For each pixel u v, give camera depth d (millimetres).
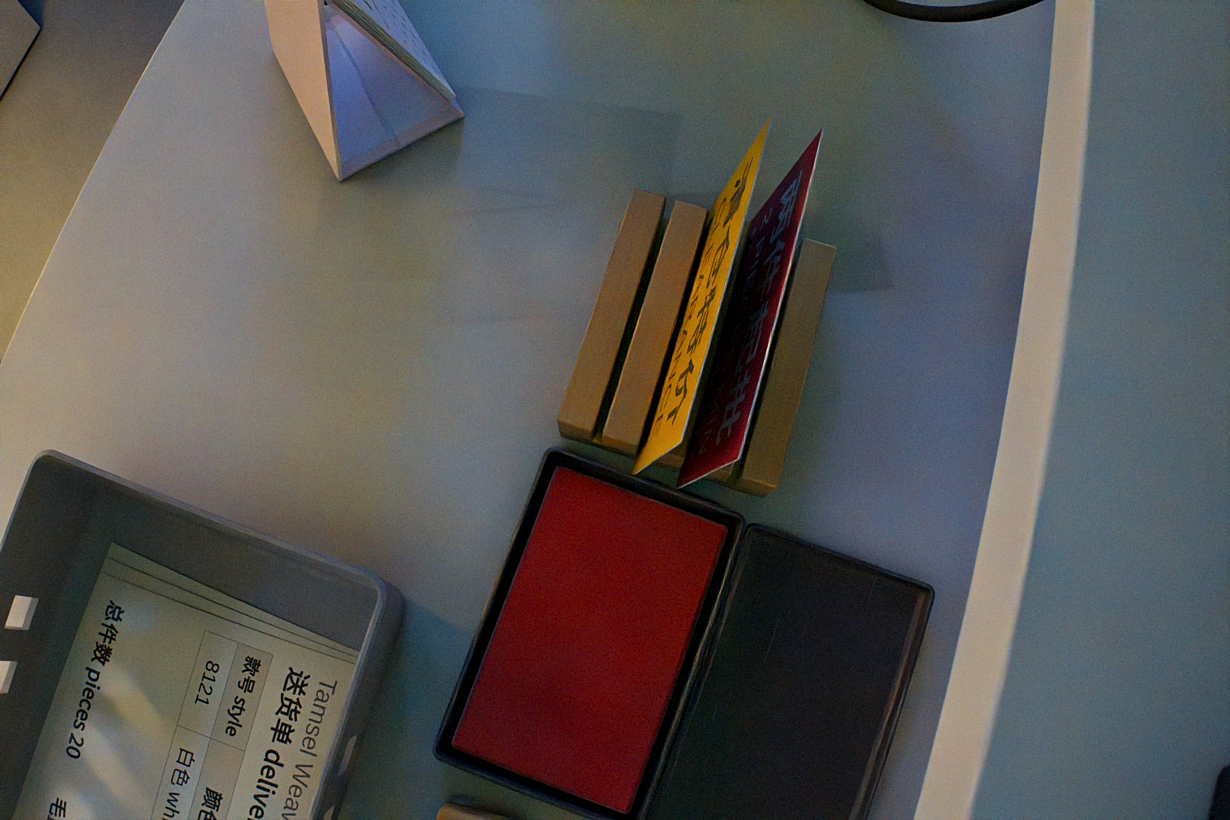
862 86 357
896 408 320
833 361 324
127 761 277
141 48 1474
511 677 280
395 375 322
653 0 367
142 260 334
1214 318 101
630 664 282
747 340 268
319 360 323
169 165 346
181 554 299
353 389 320
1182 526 94
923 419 318
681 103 353
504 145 347
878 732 286
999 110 355
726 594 293
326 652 290
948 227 339
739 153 347
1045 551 93
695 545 292
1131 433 97
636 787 271
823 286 306
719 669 292
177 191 342
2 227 1377
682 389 257
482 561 304
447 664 295
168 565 298
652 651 283
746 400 244
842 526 308
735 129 350
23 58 1474
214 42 362
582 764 273
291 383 321
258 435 315
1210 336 100
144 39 1479
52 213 1384
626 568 290
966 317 329
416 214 339
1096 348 100
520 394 320
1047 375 101
